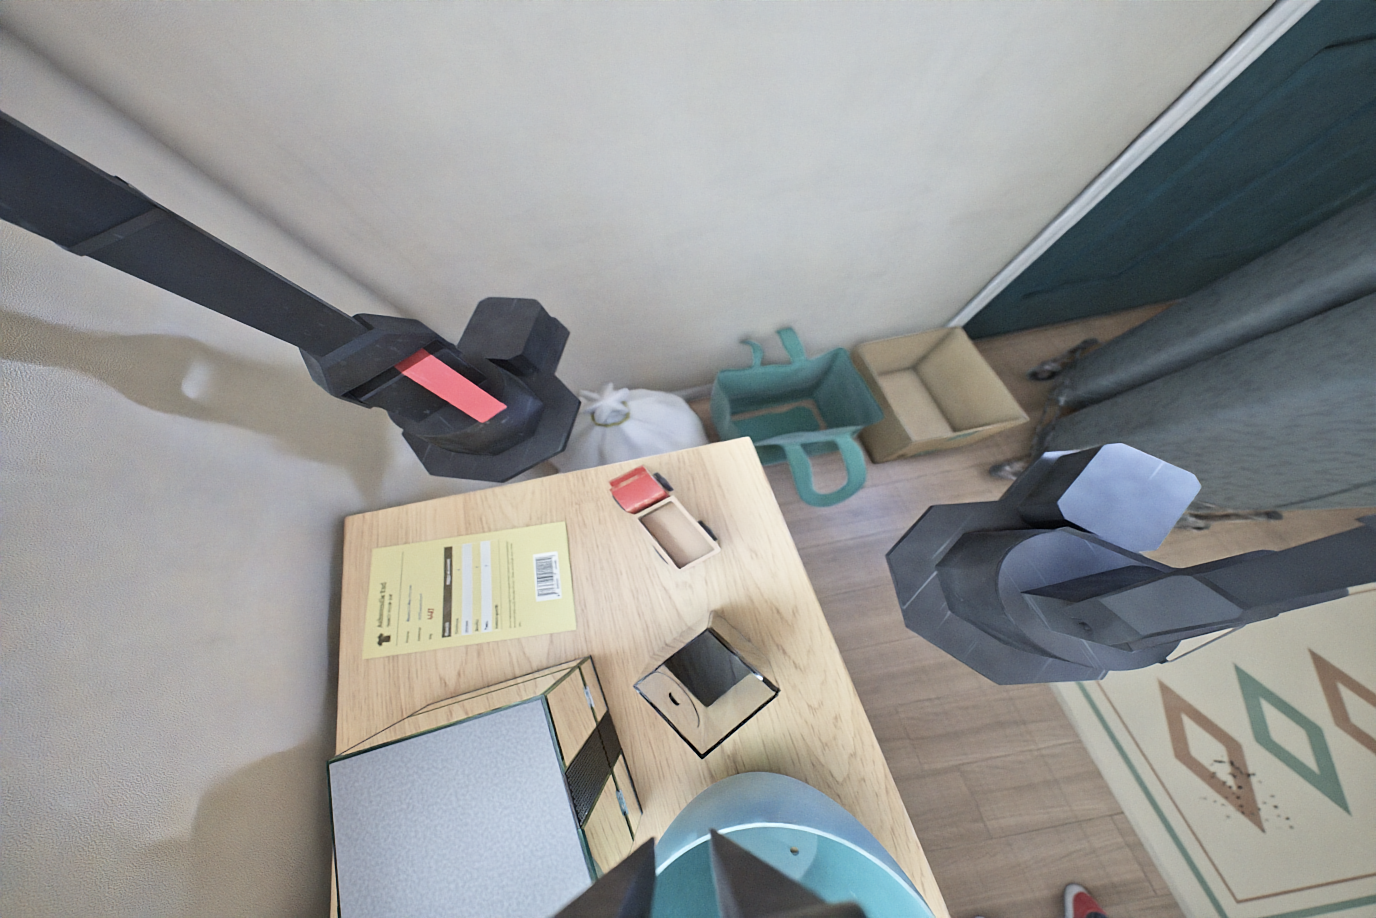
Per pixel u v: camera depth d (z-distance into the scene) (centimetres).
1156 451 73.9
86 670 23.2
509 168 46.2
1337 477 62.9
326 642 36.6
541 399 43.6
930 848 82.3
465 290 63.4
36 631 22.0
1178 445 69.9
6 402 23.7
